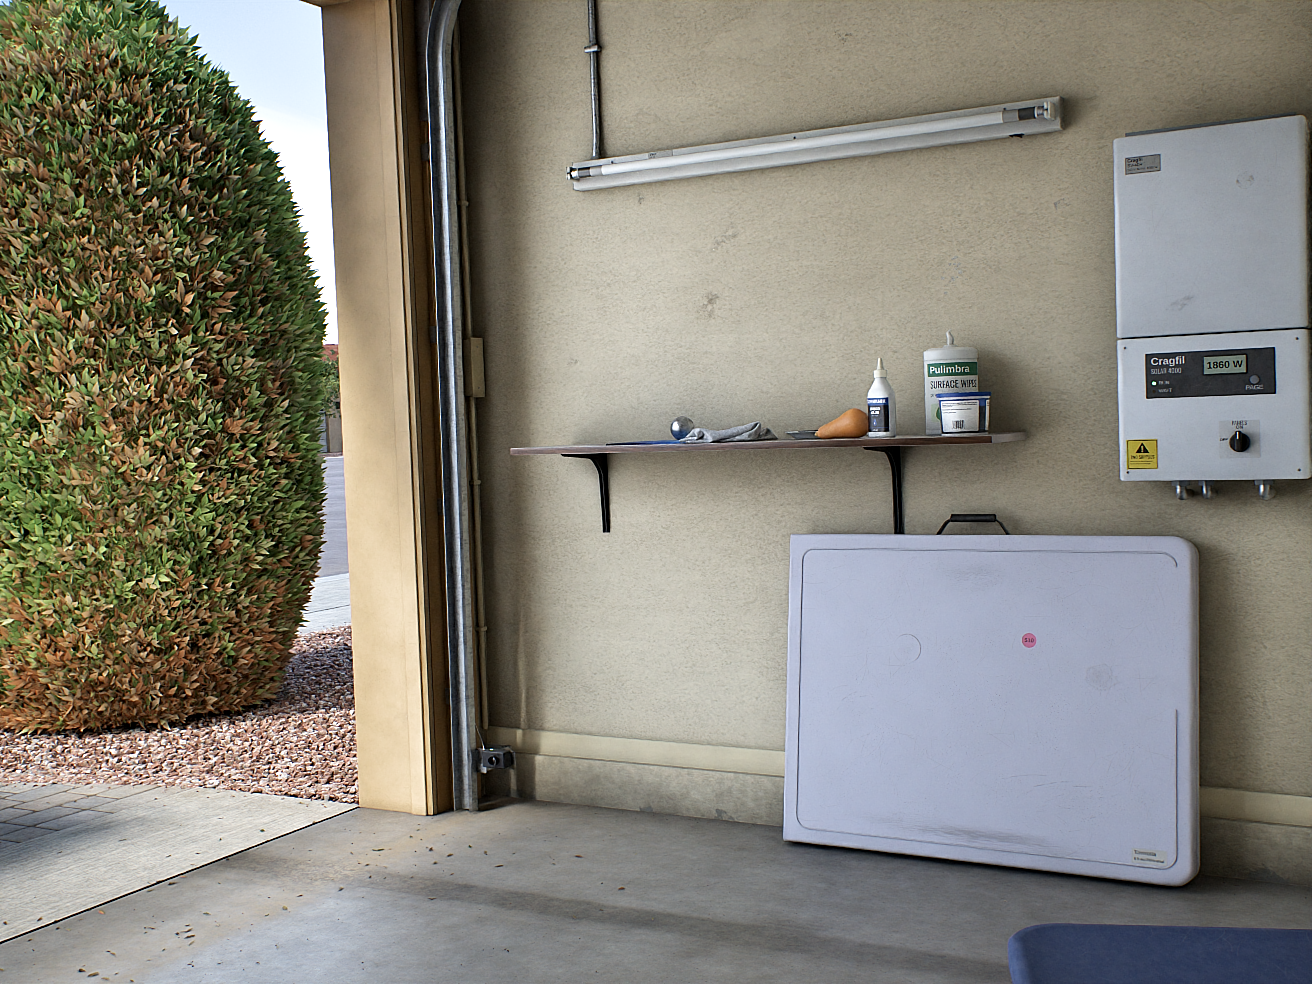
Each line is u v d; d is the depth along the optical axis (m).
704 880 3.300
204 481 5.120
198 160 5.144
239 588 5.320
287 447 5.325
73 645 5.084
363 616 4.006
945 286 3.463
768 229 3.668
